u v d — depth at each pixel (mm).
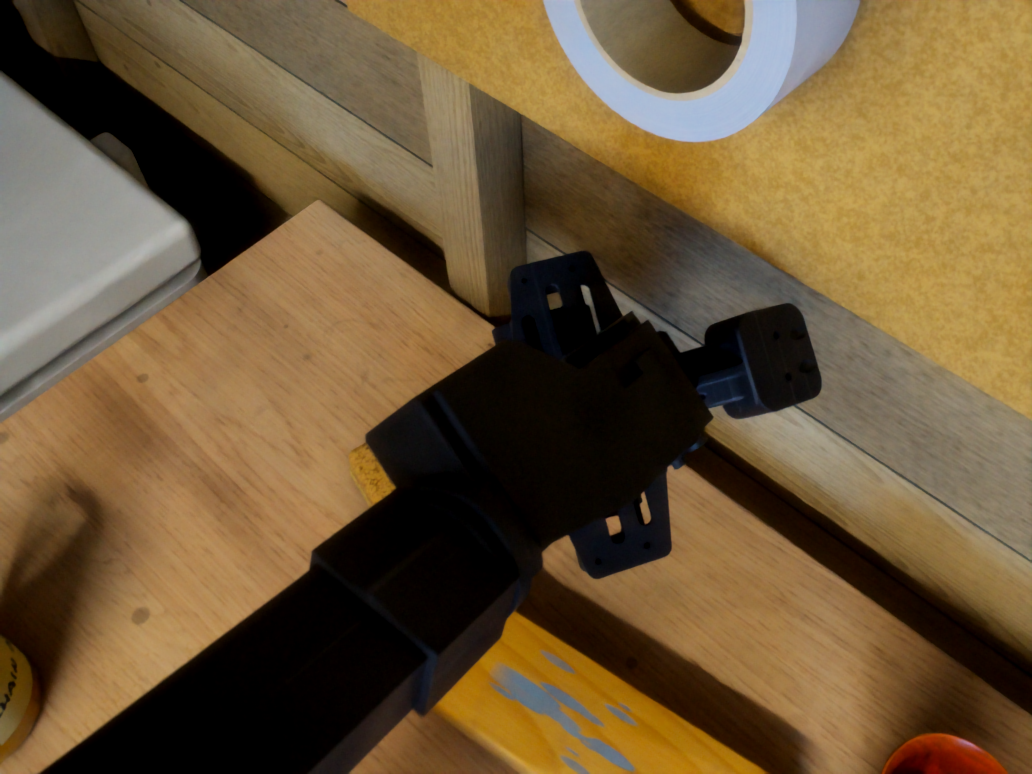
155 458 700
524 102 551
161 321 777
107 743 207
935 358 456
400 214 906
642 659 621
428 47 582
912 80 374
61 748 576
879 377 596
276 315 785
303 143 956
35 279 863
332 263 822
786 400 451
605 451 314
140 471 693
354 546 261
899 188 409
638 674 615
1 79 1034
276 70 898
